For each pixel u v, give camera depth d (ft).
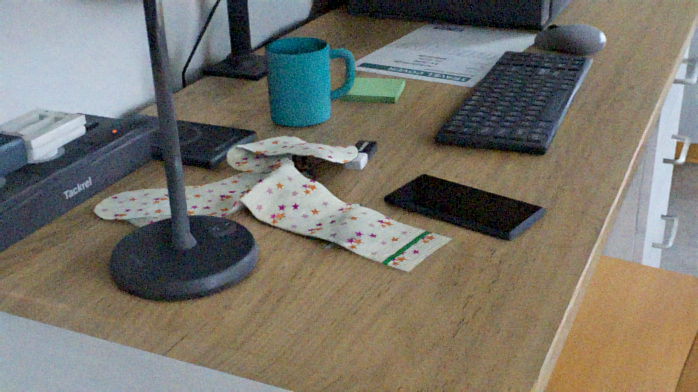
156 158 3.387
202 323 2.370
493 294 2.456
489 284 2.504
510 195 3.025
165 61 2.379
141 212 2.960
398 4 5.141
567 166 3.230
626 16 5.143
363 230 2.769
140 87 4.119
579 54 4.489
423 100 3.932
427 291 2.481
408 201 2.939
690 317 3.952
